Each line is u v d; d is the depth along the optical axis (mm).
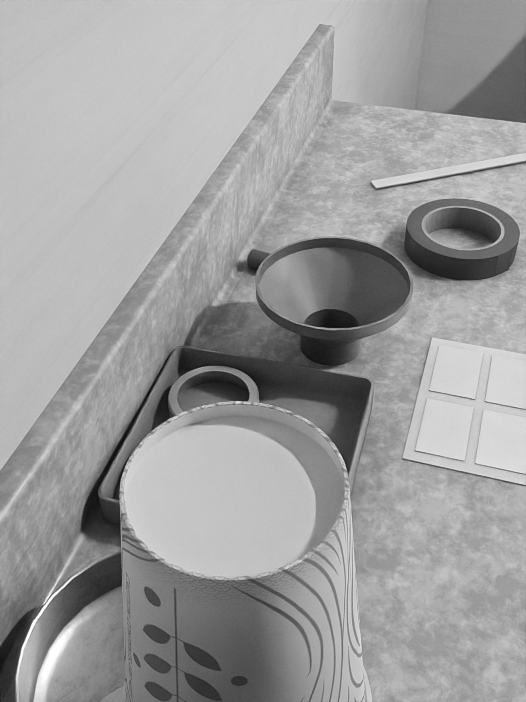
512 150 1007
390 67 1701
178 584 177
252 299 791
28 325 503
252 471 201
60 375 555
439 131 1048
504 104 2195
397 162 989
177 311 693
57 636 520
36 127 470
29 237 485
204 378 697
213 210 733
